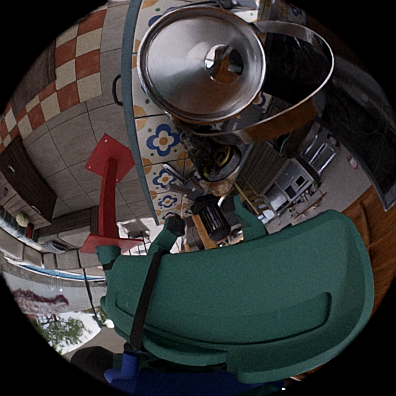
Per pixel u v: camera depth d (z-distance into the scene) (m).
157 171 0.343
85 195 1.092
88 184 1.016
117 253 0.552
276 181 3.041
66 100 0.323
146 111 0.196
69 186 0.868
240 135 0.055
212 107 0.126
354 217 1.219
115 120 0.714
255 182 2.823
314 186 2.176
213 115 0.136
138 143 0.247
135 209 1.774
